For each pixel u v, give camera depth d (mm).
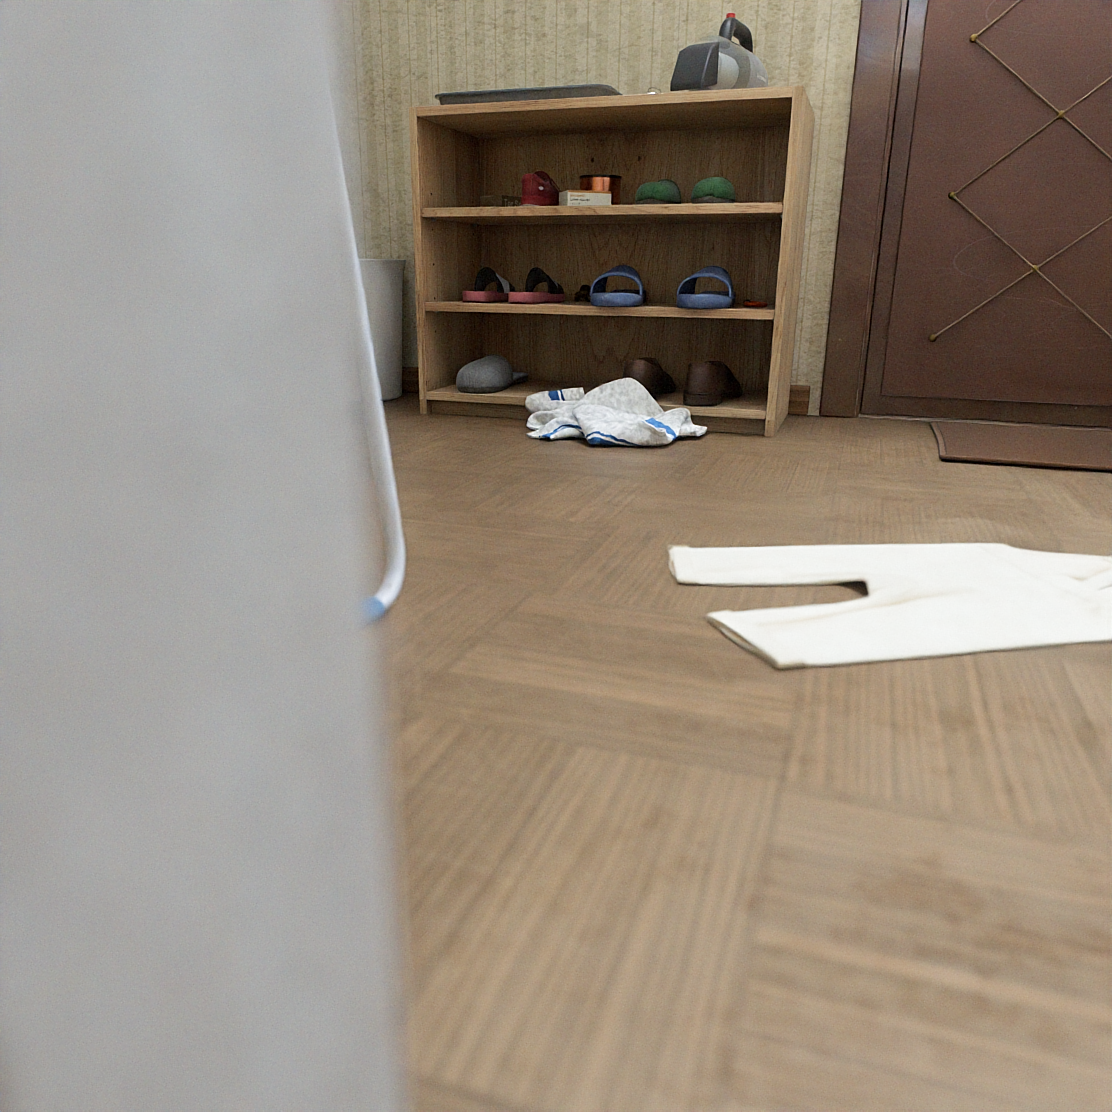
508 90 1559
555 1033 330
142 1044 67
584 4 1732
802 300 1758
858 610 741
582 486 1183
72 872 59
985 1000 347
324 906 113
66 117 52
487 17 1798
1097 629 702
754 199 1715
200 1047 73
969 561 867
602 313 1600
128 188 57
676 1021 336
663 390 1742
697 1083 310
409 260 2006
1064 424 1709
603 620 725
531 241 1882
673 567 848
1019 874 421
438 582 810
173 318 62
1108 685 618
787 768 509
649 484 1198
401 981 353
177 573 65
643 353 1872
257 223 87
